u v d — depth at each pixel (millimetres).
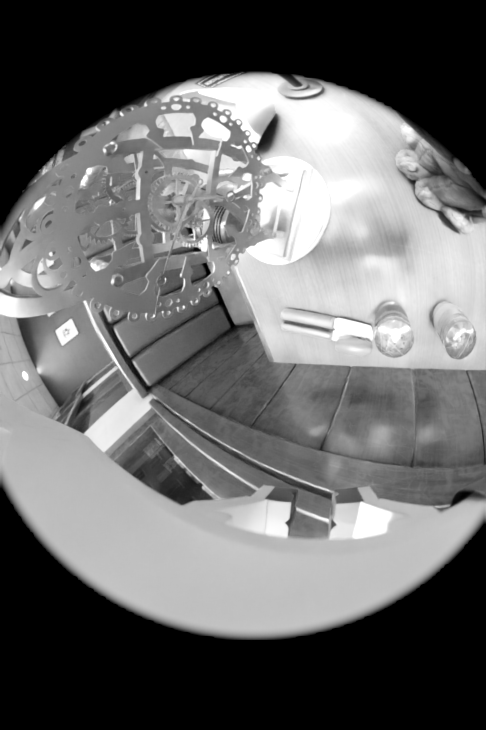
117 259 65
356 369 328
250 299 405
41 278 56
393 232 157
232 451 283
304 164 145
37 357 1618
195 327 791
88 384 2453
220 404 409
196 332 797
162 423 475
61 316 2086
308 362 414
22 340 1208
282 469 208
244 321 891
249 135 56
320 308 316
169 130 135
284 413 311
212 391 474
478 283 83
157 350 672
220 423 339
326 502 144
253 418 330
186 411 420
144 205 67
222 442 292
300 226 226
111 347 519
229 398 417
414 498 87
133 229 503
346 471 168
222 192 190
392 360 275
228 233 124
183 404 455
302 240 240
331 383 327
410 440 155
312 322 310
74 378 2405
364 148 80
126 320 567
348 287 259
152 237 89
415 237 136
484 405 86
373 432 200
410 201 104
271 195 194
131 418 520
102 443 430
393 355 191
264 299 382
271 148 150
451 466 82
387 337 183
